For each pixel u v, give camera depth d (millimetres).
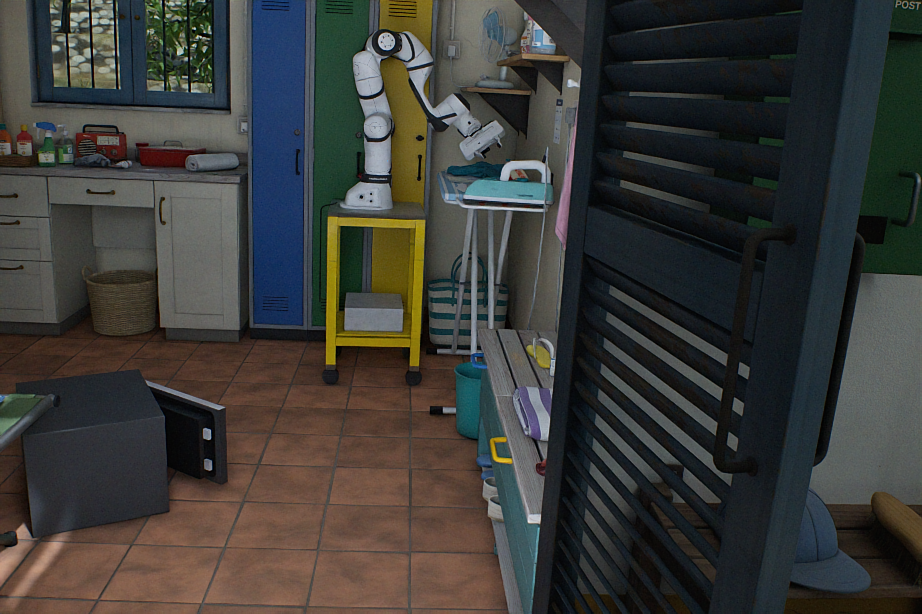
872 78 567
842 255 600
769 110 658
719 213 1069
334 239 3198
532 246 3474
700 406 791
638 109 905
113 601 1890
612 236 950
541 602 1202
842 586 948
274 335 3901
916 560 984
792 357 623
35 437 2057
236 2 3877
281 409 3086
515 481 1798
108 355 3557
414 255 3250
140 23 3913
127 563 2038
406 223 3214
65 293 3793
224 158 3740
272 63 3560
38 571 1976
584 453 1094
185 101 4023
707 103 750
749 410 680
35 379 3227
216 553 2111
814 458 686
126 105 4040
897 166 976
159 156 3800
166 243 3645
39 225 3591
